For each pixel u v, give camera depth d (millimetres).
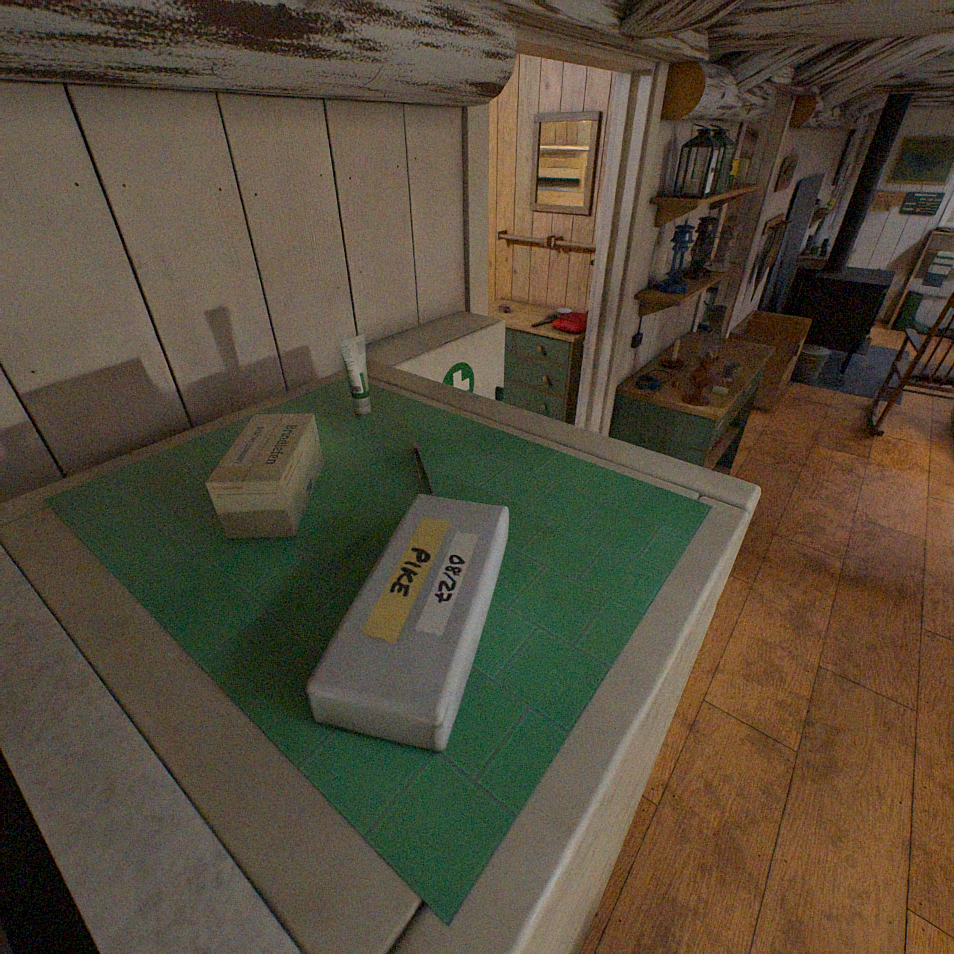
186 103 647
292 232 819
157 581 406
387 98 804
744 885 1437
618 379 2266
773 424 3731
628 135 1678
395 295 1041
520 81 2768
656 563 419
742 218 3305
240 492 420
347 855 251
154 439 759
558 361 2930
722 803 1614
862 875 1455
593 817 268
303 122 773
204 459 561
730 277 3512
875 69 2885
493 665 339
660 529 456
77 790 277
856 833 1543
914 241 5292
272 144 748
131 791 276
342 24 629
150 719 310
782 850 1507
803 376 4347
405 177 959
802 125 3052
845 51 2269
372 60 695
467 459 557
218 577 410
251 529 443
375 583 348
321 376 964
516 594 392
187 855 251
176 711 314
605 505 486
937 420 3765
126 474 537
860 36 1367
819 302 4363
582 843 267
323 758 289
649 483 518
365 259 951
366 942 223
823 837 1534
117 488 516
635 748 339
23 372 611
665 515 472
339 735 300
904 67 2834
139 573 414
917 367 3436
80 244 612
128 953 221
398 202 966
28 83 533
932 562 2516
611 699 319
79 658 347
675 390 2225
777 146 3054
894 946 1327
